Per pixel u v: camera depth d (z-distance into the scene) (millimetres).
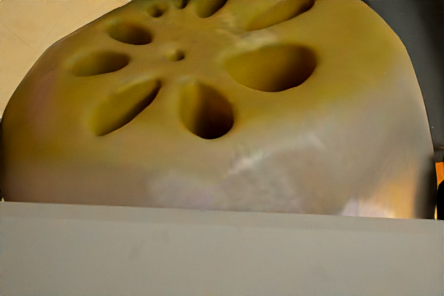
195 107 141
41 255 95
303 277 93
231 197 126
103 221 101
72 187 131
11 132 143
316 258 96
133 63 142
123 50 145
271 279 92
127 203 128
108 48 147
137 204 127
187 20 150
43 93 142
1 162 144
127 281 91
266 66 147
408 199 147
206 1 161
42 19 462
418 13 439
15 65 467
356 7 149
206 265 94
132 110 142
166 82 138
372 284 92
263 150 126
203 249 97
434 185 157
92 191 130
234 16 150
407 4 438
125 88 138
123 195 128
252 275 93
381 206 140
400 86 138
